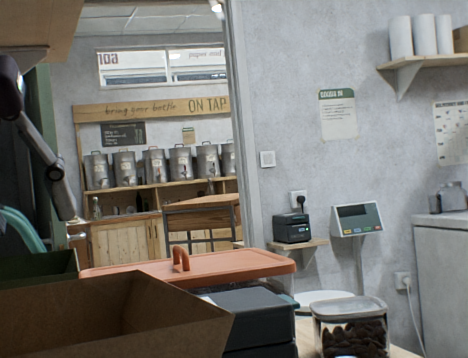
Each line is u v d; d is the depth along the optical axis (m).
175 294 0.273
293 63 3.318
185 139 7.397
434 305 3.314
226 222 4.318
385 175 3.470
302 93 3.331
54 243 1.968
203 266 0.959
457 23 3.617
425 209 3.542
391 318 3.471
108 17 6.364
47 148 0.411
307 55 3.342
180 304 0.263
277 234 3.206
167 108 7.273
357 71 3.427
